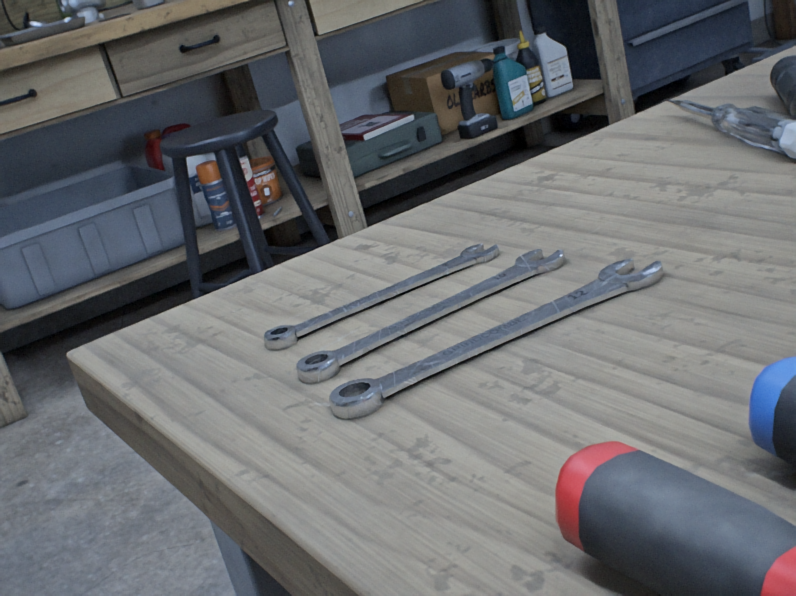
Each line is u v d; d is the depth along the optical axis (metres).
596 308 0.504
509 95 3.733
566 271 0.557
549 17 4.274
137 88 2.989
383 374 0.494
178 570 2.082
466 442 0.417
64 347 3.479
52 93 2.883
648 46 4.090
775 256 0.509
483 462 0.400
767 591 0.269
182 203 2.787
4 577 2.228
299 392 0.499
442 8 4.171
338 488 0.409
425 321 0.532
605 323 0.486
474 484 0.387
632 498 0.300
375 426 0.448
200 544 2.149
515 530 0.355
